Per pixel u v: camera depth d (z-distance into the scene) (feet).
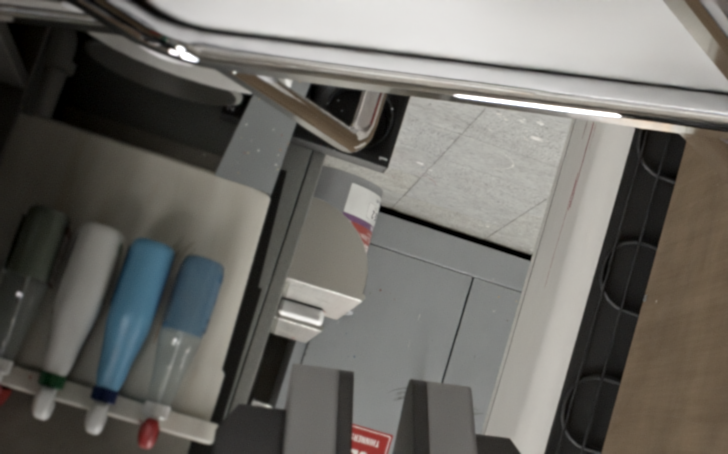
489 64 0.481
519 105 0.471
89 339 6.839
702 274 4.008
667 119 0.446
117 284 6.782
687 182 4.433
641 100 0.449
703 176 4.292
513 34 0.446
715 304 3.823
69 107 8.509
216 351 7.029
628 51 0.432
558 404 4.548
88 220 6.937
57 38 7.586
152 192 7.034
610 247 4.648
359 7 0.461
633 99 0.450
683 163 4.542
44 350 6.782
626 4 0.396
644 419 4.096
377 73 0.492
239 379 8.577
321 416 0.512
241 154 7.167
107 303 6.901
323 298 9.586
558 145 11.105
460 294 15.367
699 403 3.699
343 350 14.994
